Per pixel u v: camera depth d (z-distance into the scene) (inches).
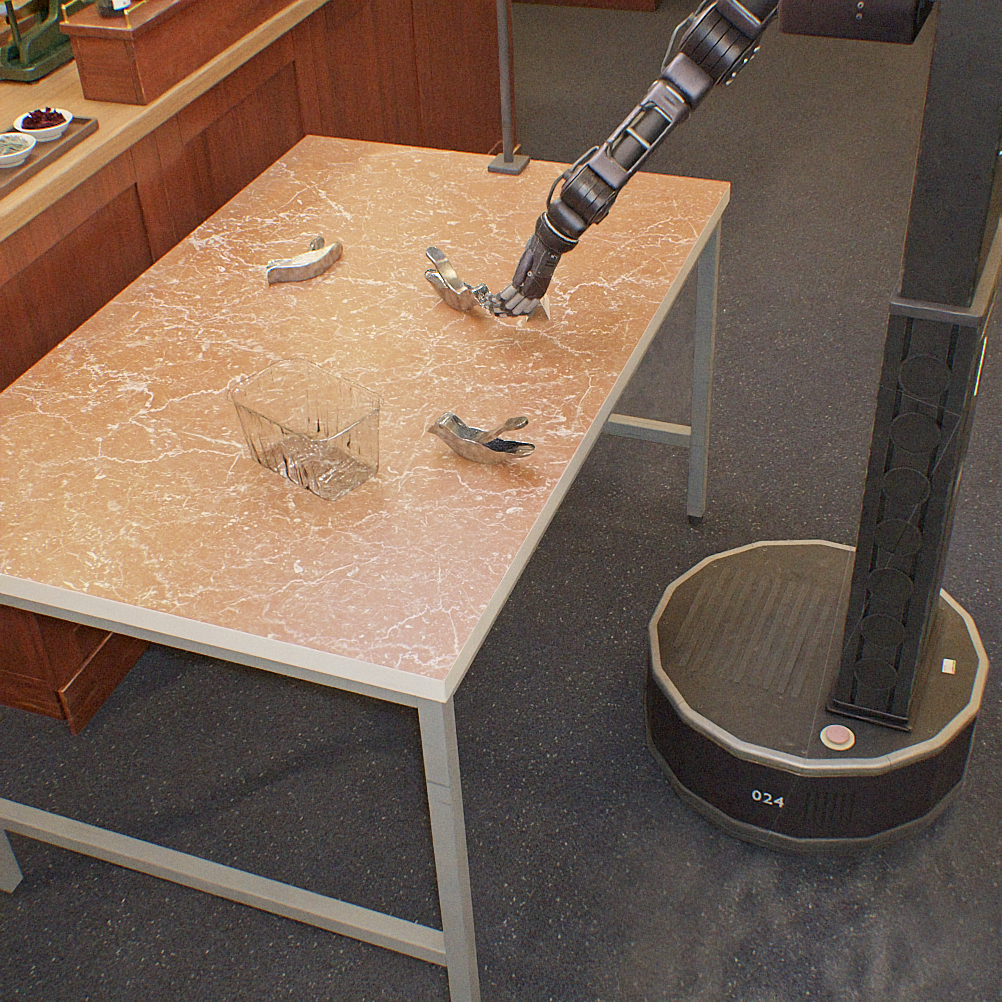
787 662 84.58
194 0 92.99
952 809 87.30
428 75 134.37
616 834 86.97
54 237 84.83
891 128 171.35
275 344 80.51
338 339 80.62
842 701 80.75
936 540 71.77
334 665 59.97
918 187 62.05
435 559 64.28
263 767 92.81
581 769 91.35
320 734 94.95
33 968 81.25
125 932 82.92
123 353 80.51
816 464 116.87
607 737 93.48
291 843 87.62
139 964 81.11
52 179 82.15
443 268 82.53
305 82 111.37
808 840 81.68
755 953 79.74
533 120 178.79
